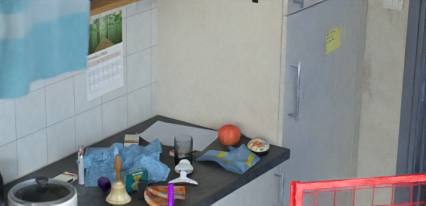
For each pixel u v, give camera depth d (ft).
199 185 12.547
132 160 12.741
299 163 14.171
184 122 14.419
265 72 13.518
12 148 12.494
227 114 14.021
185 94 14.321
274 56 13.380
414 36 14.530
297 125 13.915
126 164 12.673
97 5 12.308
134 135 13.817
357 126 15.376
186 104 14.356
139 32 13.998
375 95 15.167
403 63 14.794
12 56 5.032
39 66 5.277
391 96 15.031
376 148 15.384
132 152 12.765
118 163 11.977
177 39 14.153
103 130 13.801
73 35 5.424
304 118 14.032
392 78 14.948
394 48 14.810
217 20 13.717
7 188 12.391
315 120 14.293
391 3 14.607
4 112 12.266
